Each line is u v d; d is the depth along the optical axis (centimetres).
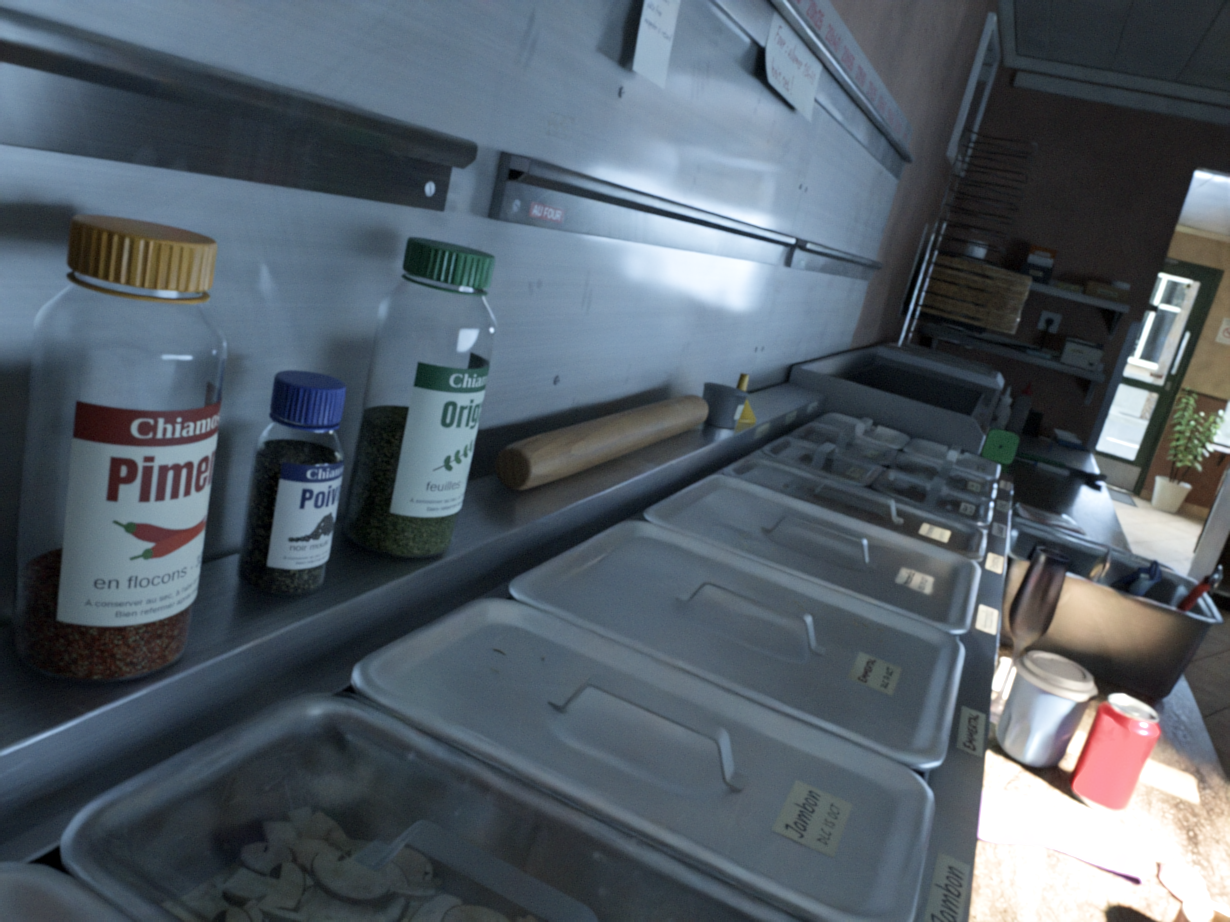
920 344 427.5
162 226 41.8
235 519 58.2
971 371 280.1
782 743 57.9
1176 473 808.3
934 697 68.3
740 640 72.3
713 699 60.4
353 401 65.3
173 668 44.5
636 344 110.4
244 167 49.0
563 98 78.0
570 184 78.0
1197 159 374.2
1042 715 107.6
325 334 60.4
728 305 138.9
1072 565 163.4
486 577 71.1
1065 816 101.2
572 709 56.7
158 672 43.9
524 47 70.5
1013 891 86.6
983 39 302.8
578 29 76.7
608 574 77.8
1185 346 820.8
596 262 93.6
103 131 41.2
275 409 51.7
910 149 243.6
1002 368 414.9
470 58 65.0
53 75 38.3
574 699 55.4
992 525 132.0
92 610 40.3
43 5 38.0
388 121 55.4
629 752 53.8
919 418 180.6
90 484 38.8
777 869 45.9
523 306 83.0
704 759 54.9
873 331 284.2
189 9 44.2
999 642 149.5
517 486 80.9
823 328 210.5
